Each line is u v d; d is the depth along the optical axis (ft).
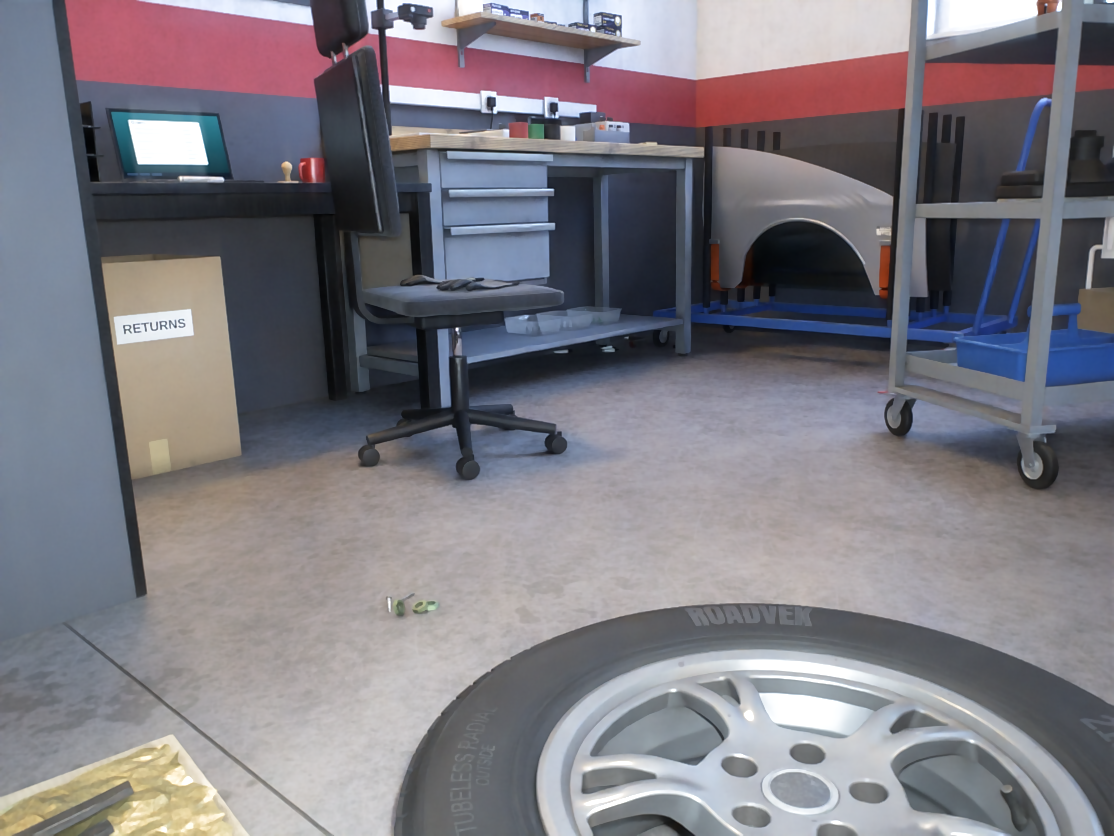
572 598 5.182
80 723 4.028
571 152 10.753
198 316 7.961
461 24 11.394
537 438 8.795
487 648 4.618
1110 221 11.387
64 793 3.471
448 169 9.630
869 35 13.432
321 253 10.402
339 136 7.441
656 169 13.055
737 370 12.083
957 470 7.416
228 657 4.594
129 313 7.528
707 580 5.381
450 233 9.772
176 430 7.960
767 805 2.422
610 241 14.523
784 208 12.390
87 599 5.128
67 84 4.678
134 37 8.881
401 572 5.618
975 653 3.008
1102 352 7.431
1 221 4.557
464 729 2.645
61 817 3.255
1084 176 7.262
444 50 11.618
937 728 2.679
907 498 6.757
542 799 2.386
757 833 2.303
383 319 7.735
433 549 5.986
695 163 15.892
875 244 11.715
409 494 7.160
